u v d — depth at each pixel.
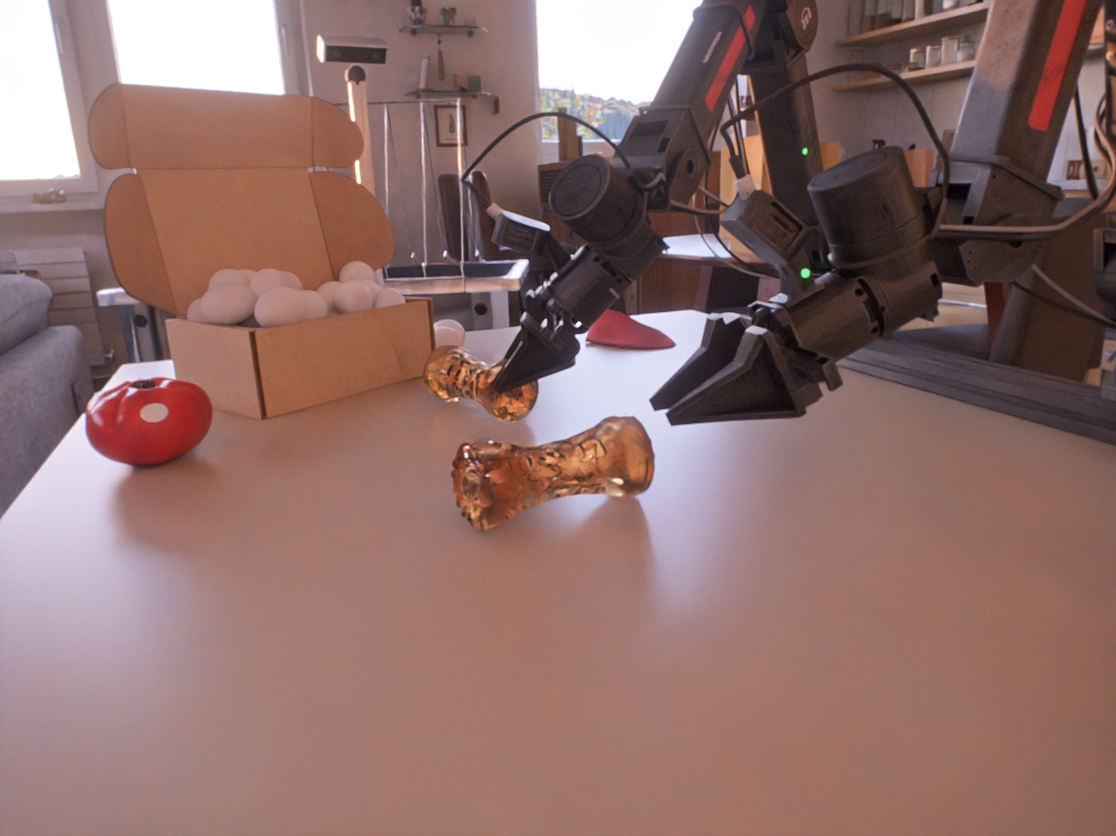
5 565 0.495
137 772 0.310
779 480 0.593
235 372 0.809
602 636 0.395
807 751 0.310
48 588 0.463
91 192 3.839
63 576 0.478
